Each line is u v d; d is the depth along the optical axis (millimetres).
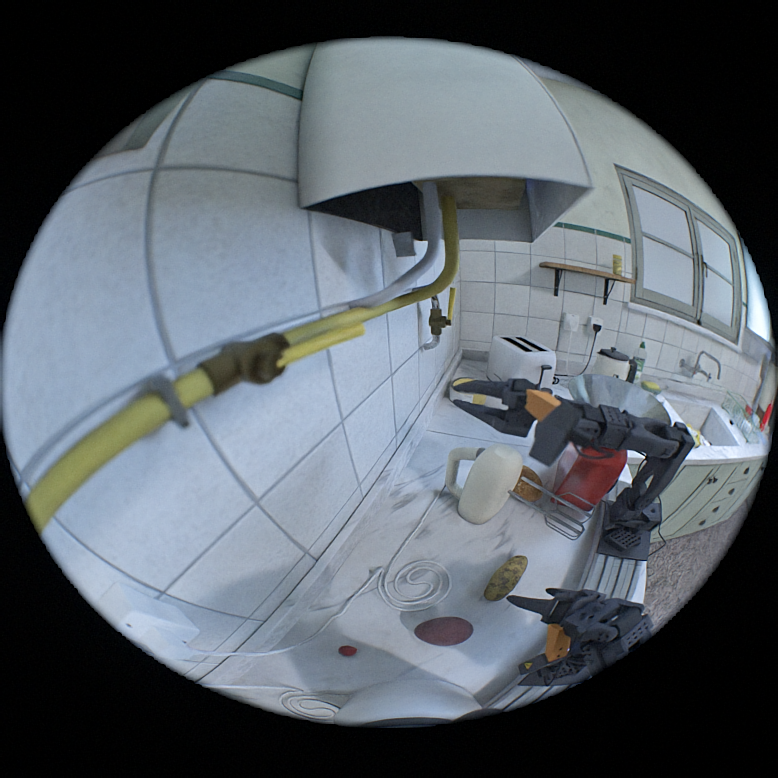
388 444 459
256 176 110
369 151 111
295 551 228
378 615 211
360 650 143
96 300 51
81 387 50
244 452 167
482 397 718
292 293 190
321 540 280
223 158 75
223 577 125
